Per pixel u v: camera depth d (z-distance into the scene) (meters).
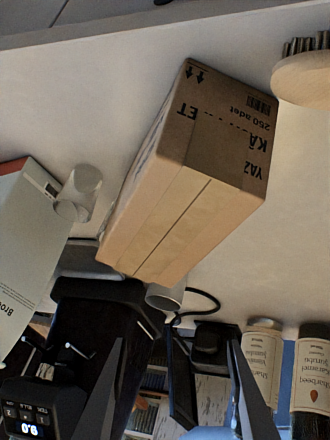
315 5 0.341
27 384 0.679
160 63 0.418
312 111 0.422
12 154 0.594
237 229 0.614
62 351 0.766
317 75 0.337
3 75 0.479
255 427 0.162
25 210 0.564
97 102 0.479
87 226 0.706
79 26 0.434
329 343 0.762
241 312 0.836
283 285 0.713
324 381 0.726
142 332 0.831
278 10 0.351
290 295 0.735
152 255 0.472
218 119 0.376
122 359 0.205
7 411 0.679
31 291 0.557
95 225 0.697
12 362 0.930
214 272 0.732
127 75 0.439
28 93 0.493
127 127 0.500
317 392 0.717
